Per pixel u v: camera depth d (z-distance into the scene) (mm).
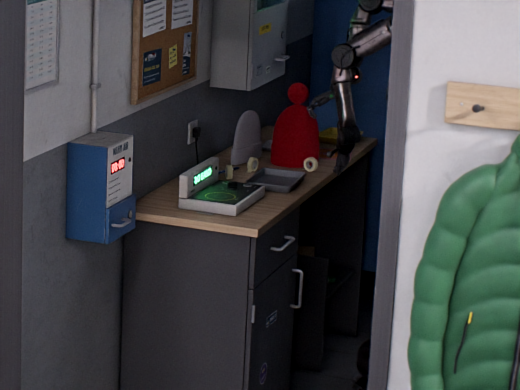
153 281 5403
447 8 3574
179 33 5691
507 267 3509
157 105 5616
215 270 5299
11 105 4185
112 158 4926
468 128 3605
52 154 4838
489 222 3514
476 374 3592
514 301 3510
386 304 3755
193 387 5416
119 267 5449
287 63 7048
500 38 3536
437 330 3611
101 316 5346
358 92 7342
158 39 5506
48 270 4903
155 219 5345
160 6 5487
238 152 6082
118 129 5305
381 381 3796
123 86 5306
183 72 5771
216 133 6247
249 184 5598
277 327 5585
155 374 5468
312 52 7399
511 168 3478
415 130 3658
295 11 7079
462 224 3532
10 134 4199
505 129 3551
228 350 5335
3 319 4280
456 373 3629
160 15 5497
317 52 7389
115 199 4986
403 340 3766
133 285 5438
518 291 3499
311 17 7331
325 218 6789
